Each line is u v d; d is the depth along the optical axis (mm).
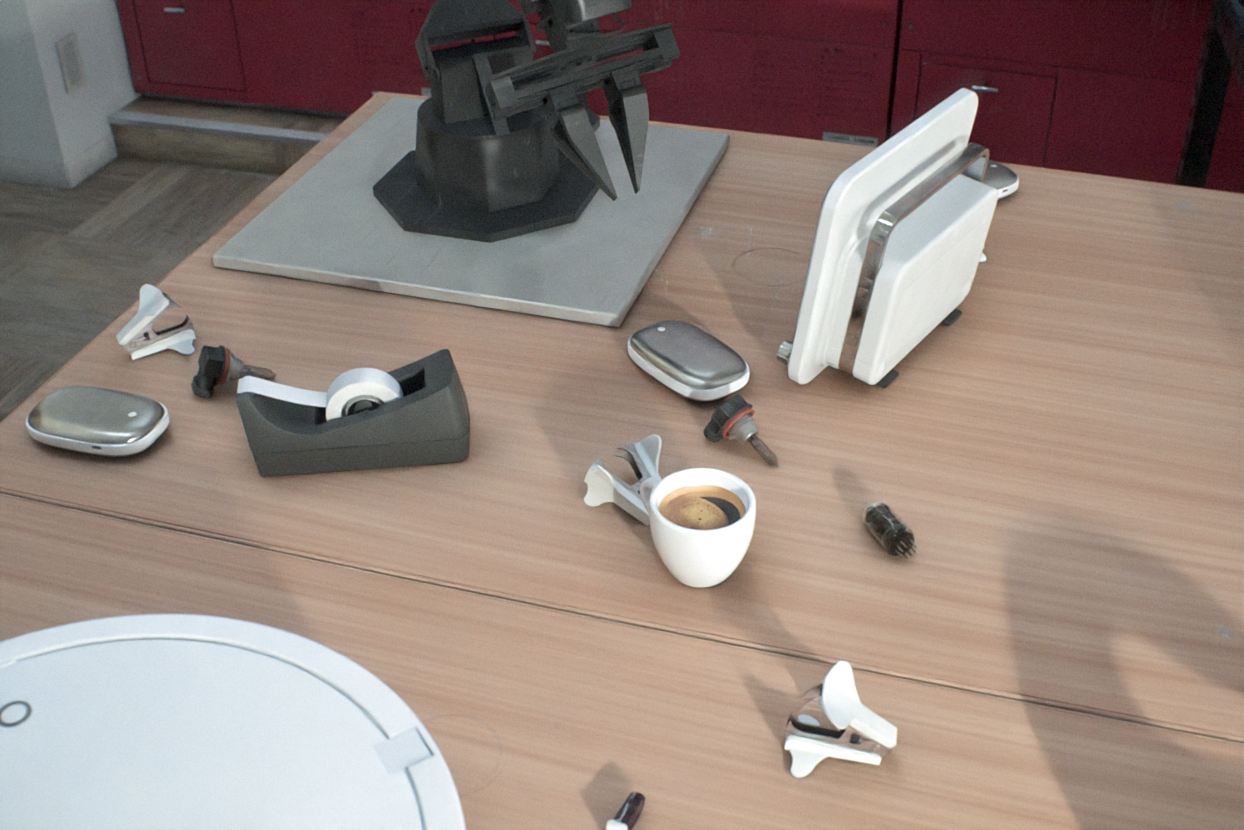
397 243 1236
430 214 1262
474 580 889
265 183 3161
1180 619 855
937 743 775
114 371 1091
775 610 865
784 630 850
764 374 1083
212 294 1189
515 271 1193
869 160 977
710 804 741
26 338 2616
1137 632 846
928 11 2672
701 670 823
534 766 763
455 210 1268
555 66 1061
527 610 866
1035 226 1288
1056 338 1126
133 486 969
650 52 1066
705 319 1151
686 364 1049
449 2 1229
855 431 1021
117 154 3296
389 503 953
